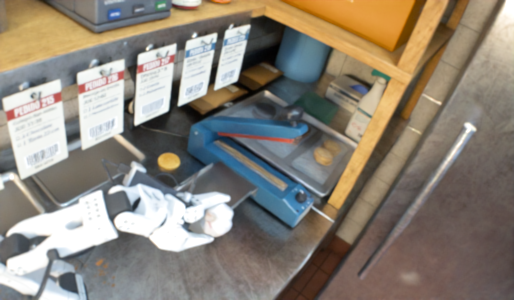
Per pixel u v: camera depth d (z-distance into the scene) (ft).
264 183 2.710
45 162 1.609
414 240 2.546
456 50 3.907
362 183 3.273
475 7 3.587
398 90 2.247
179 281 2.141
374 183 5.318
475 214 2.182
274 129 2.472
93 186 2.487
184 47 2.075
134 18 1.759
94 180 2.592
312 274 5.869
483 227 2.177
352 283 3.098
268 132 2.515
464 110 1.992
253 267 2.339
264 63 4.537
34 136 1.482
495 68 1.794
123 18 1.700
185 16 2.048
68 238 1.229
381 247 2.515
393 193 2.510
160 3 1.820
